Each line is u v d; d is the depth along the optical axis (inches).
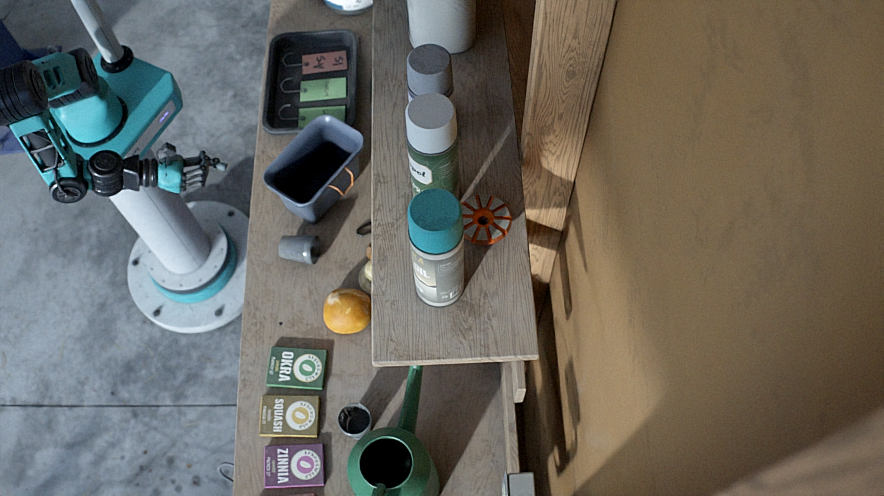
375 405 59.72
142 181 59.04
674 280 27.80
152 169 58.88
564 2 33.75
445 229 34.33
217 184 108.95
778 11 17.45
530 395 82.18
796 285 17.53
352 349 61.82
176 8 124.89
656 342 30.62
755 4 18.78
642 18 29.92
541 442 73.18
